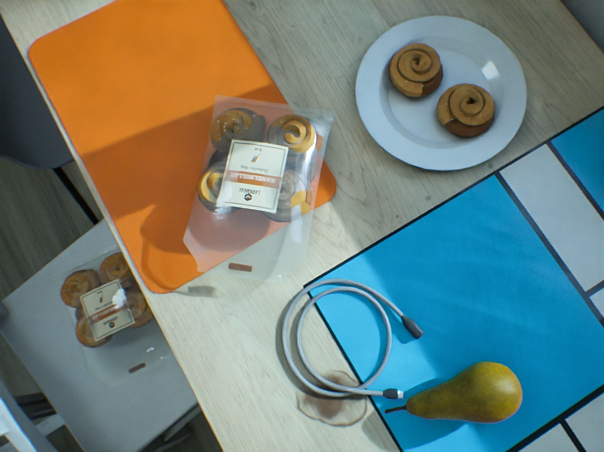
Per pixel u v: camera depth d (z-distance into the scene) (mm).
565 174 655
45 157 944
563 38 705
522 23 710
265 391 590
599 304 615
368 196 648
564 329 608
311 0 718
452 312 612
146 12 710
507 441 577
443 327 608
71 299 845
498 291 618
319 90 684
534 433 579
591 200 647
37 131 971
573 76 691
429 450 574
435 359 599
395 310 604
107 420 849
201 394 589
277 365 597
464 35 687
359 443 577
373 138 668
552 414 584
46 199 1417
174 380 865
